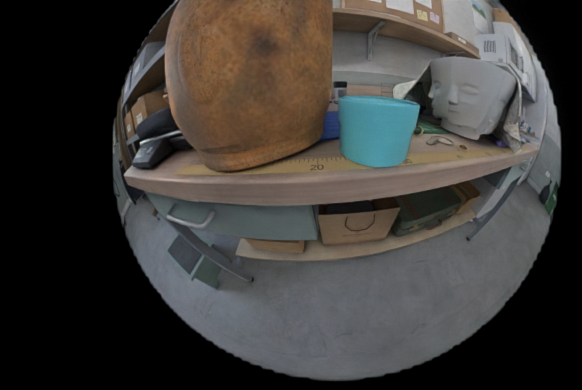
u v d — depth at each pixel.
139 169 0.103
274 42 0.073
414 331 0.281
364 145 0.123
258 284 0.547
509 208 0.797
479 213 0.751
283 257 0.573
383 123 0.105
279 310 0.432
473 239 0.691
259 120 0.097
